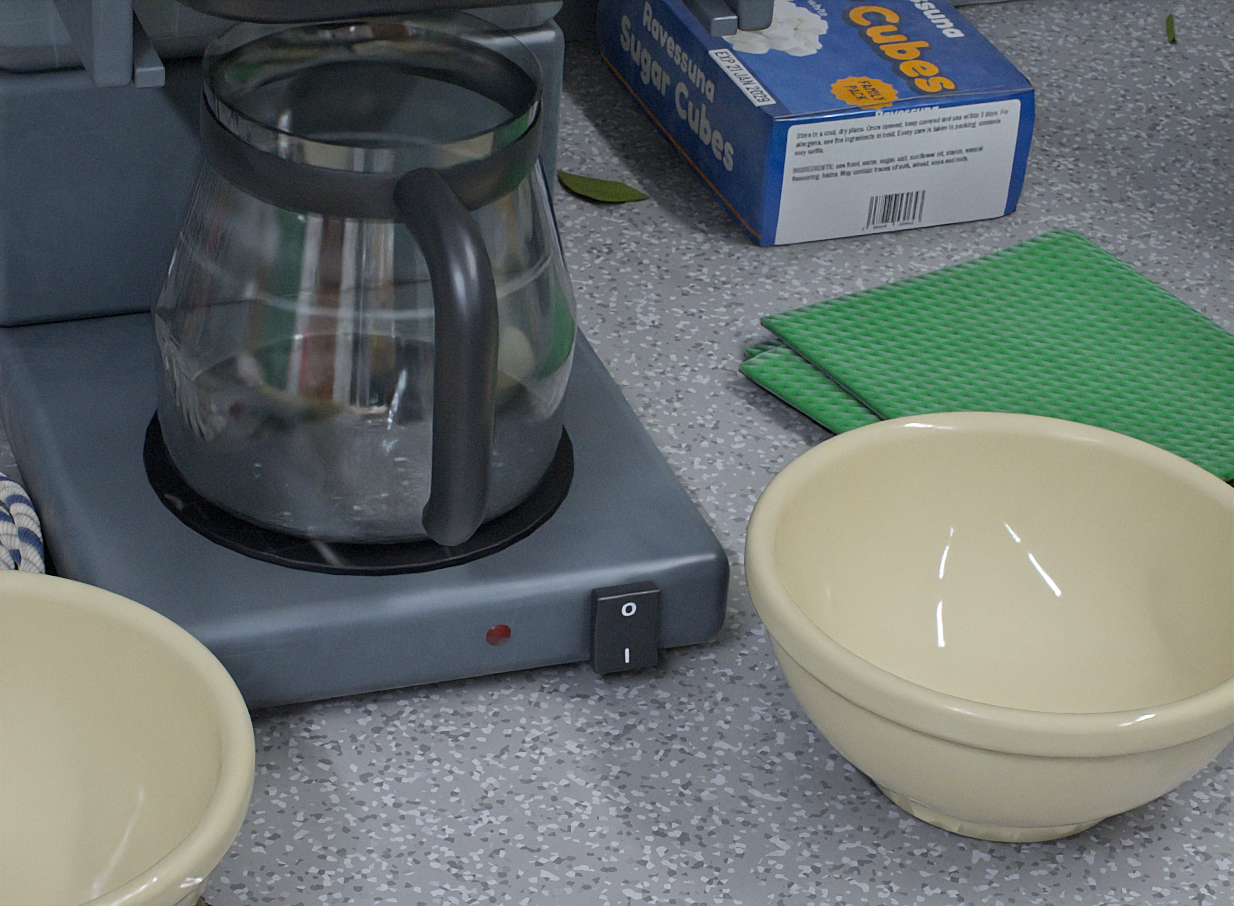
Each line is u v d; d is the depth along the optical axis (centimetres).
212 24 119.0
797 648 95.3
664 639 104.7
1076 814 96.0
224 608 99.8
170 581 100.8
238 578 101.1
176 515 103.6
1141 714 92.8
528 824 98.9
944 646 104.9
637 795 100.4
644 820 99.4
